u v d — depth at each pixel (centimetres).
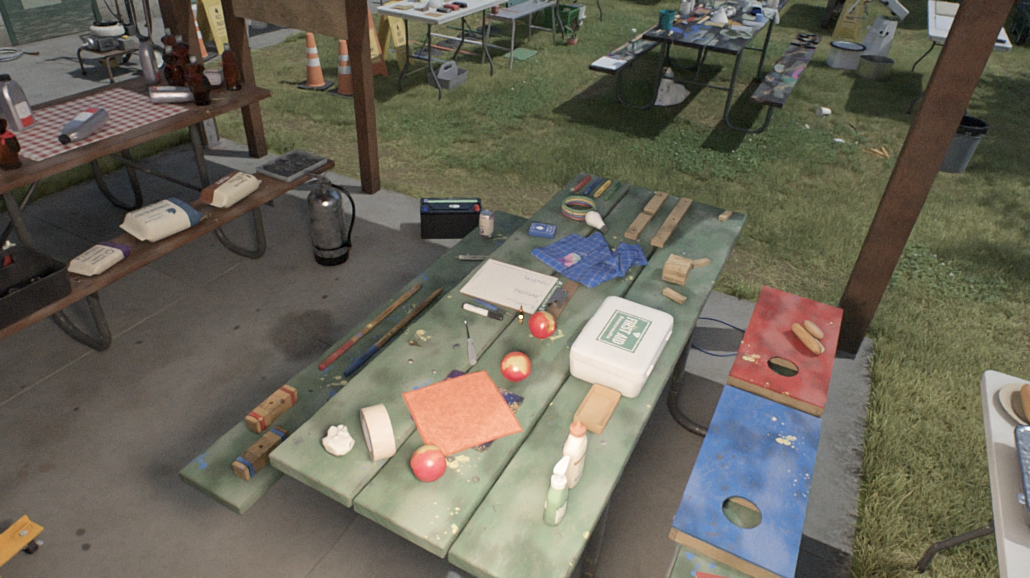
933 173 255.9
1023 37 842.4
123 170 432.3
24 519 204.3
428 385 172.0
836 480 248.5
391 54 672.6
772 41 804.2
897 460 256.6
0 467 234.3
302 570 207.9
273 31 734.3
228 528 218.8
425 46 709.6
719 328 323.2
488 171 459.6
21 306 231.3
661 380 178.2
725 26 537.1
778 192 455.3
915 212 265.6
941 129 247.6
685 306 207.3
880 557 215.8
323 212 331.8
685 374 293.9
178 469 237.5
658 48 751.9
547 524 139.1
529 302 204.2
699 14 557.1
